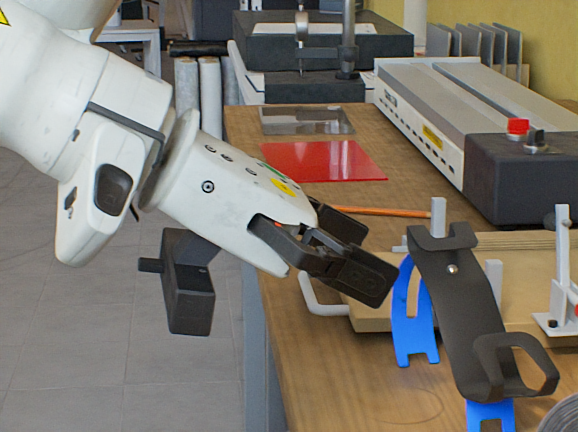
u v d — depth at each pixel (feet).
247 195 2.210
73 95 2.116
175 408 9.036
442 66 6.104
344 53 6.990
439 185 4.655
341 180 4.716
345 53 6.989
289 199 2.262
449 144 4.534
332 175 4.785
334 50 7.088
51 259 12.804
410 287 3.193
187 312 2.219
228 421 8.808
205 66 16.604
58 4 2.222
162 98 2.202
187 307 2.216
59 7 2.229
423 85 5.478
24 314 11.096
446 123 4.614
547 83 7.326
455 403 2.632
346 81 7.023
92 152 2.111
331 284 2.288
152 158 2.209
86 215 2.067
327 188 4.606
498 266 2.895
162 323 10.859
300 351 2.936
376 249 3.798
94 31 2.362
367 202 4.392
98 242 2.098
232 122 5.986
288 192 2.302
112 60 2.193
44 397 9.236
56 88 2.112
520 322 2.929
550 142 4.118
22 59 2.080
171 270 2.317
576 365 2.847
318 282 3.468
